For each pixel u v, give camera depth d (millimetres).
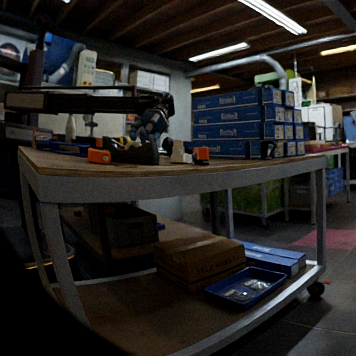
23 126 883
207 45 5718
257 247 1340
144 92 5582
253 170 867
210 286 888
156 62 6024
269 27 4908
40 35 1172
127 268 1285
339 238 2038
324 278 1325
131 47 5024
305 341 712
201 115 1421
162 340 500
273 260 1150
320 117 4574
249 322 682
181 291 877
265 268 1135
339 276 1326
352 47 5359
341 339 693
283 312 970
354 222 2452
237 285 984
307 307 1004
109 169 495
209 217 2871
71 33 4000
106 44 4881
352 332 731
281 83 5463
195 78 8449
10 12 3044
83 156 700
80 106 912
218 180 734
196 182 668
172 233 1516
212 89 9719
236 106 1302
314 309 977
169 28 4571
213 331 606
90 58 3329
